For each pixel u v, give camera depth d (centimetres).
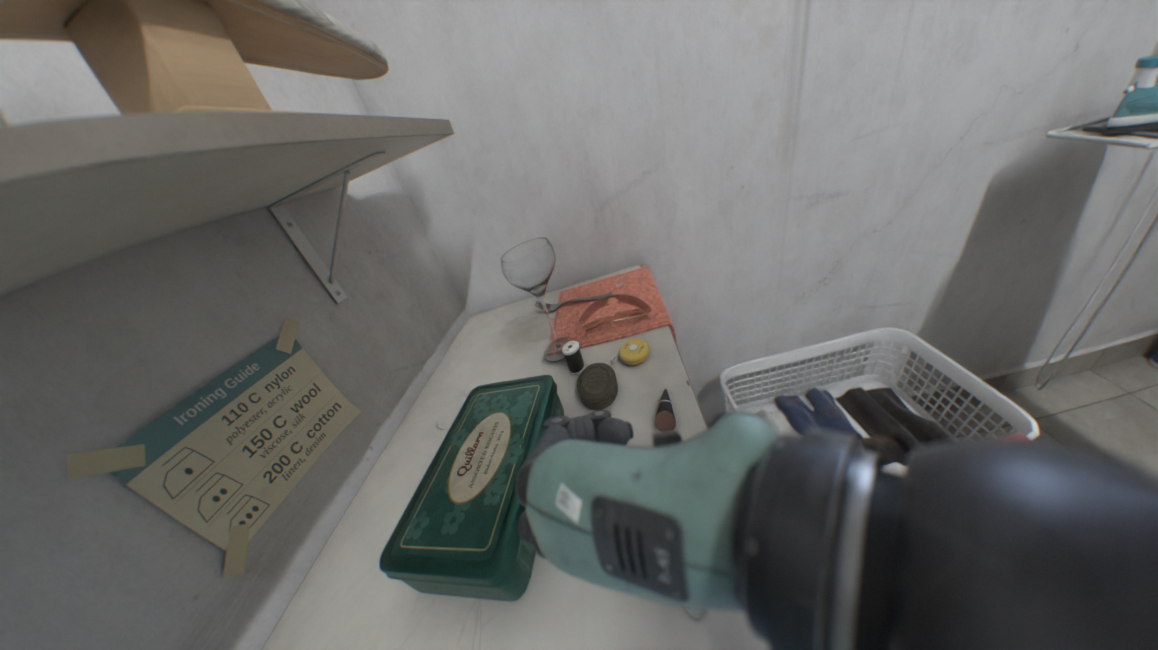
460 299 80.1
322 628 27.5
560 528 12.7
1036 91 53.3
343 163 32.2
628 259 74.0
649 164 62.6
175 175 15.4
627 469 11.5
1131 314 81.6
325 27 27.2
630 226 69.6
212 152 15.1
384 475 42.0
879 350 81.9
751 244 71.8
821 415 81.5
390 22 49.9
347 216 48.9
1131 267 73.0
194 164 15.3
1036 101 54.2
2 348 16.2
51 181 9.6
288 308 37.5
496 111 57.4
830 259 73.7
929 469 5.9
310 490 36.3
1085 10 45.8
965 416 97.1
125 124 11.4
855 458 7.4
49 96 19.4
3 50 16.5
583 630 22.3
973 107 55.5
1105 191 62.6
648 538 10.1
